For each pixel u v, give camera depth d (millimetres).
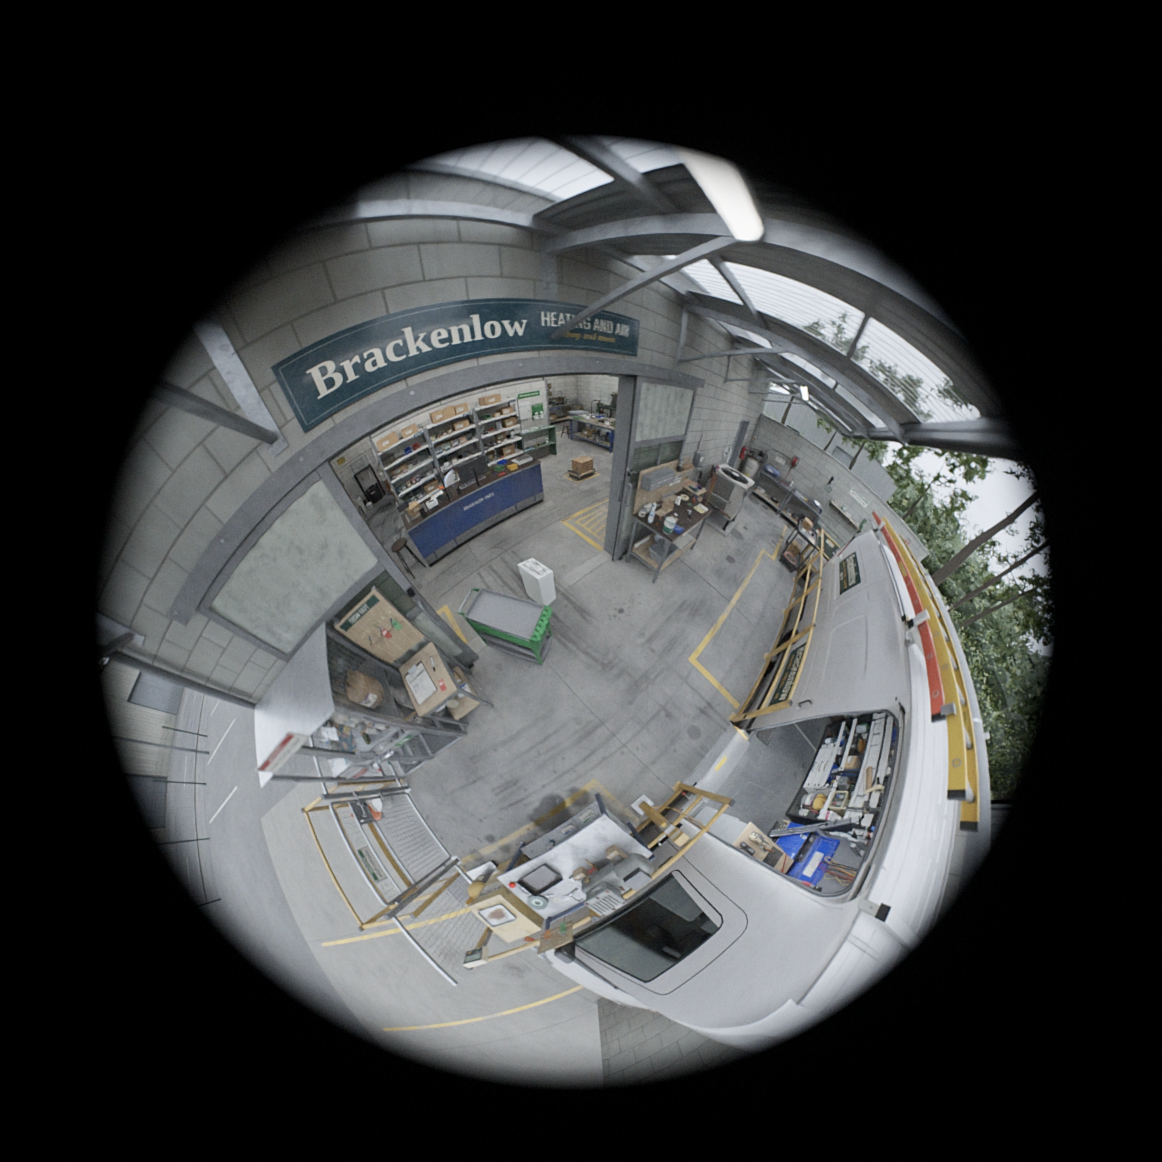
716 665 2552
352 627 1054
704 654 2634
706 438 2664
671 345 1055
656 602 3019
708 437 2676
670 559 3089
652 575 3246
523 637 1960
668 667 2576
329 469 523
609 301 385
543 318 575
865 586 1260
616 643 2744
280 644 669
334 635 959
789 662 2086
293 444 319
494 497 3361
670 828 1031
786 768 1716
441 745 1940
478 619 2097
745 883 450
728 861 692
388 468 3009
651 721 2274
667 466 2332
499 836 1594
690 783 1863
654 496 2647
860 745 1063
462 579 3264
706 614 2918
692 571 3294
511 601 2190
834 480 2647
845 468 2196
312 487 501
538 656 2321
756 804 1563
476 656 2576
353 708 799
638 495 2405
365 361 309
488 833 1601
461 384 681
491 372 712
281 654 690
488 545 3604
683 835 906
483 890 855
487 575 3284
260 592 460
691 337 1009
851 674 927
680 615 2917
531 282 346
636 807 1778
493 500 3391
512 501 3665
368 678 1191
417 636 1576
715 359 1359
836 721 1774
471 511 3252
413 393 565
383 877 547
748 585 3178
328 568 815
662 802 1789
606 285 452
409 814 1574
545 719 2316
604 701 2409
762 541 3784
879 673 650
